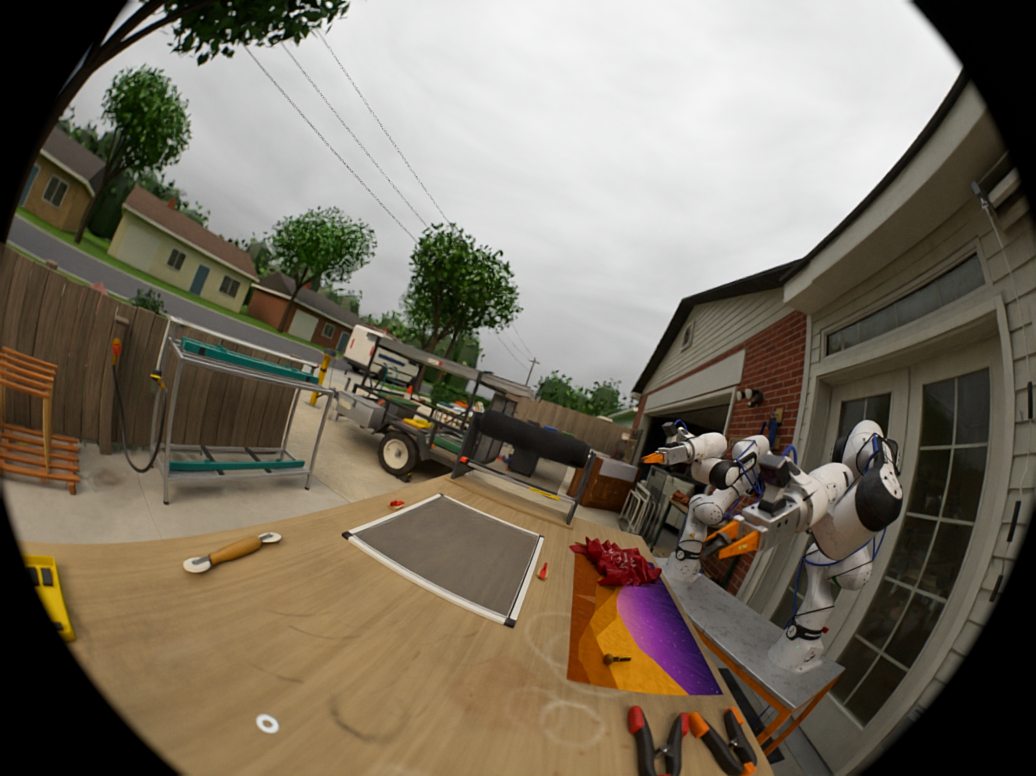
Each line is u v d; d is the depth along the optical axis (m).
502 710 0.212
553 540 0.889
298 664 0.167
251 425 1.858
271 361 1.964
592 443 10.939
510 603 0.473
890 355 0.806
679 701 0.230
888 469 0.213
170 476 0.814
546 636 0.399
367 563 0.446
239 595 0.207
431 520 0.750
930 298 0.653
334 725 0.111
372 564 0.451
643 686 0.276
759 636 0.520
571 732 0.183
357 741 0.104
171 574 0.143
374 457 3.480
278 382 1.531
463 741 0.149
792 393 1.787
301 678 0.150
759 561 1.429
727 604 0.769
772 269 2.018
